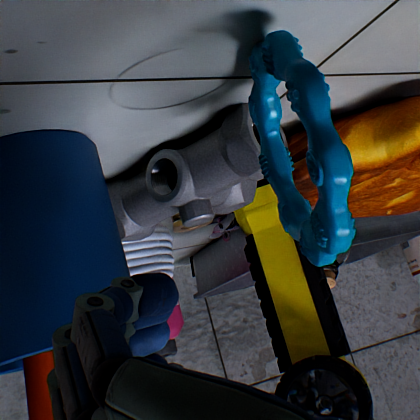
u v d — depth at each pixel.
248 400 0.148
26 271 0.288
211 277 0.734
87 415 0.169
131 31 0.255
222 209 0.412
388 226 0.733
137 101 0.320
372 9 0.296
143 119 0.343
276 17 0.278
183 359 0.795
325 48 0.322
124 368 0.159
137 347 0.231
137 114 0.335
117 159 0.391
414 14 0.314
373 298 0.968
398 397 0.913
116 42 0.260
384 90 0.408
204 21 0.264
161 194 0.381
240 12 0.265
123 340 0.176
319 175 0.234
